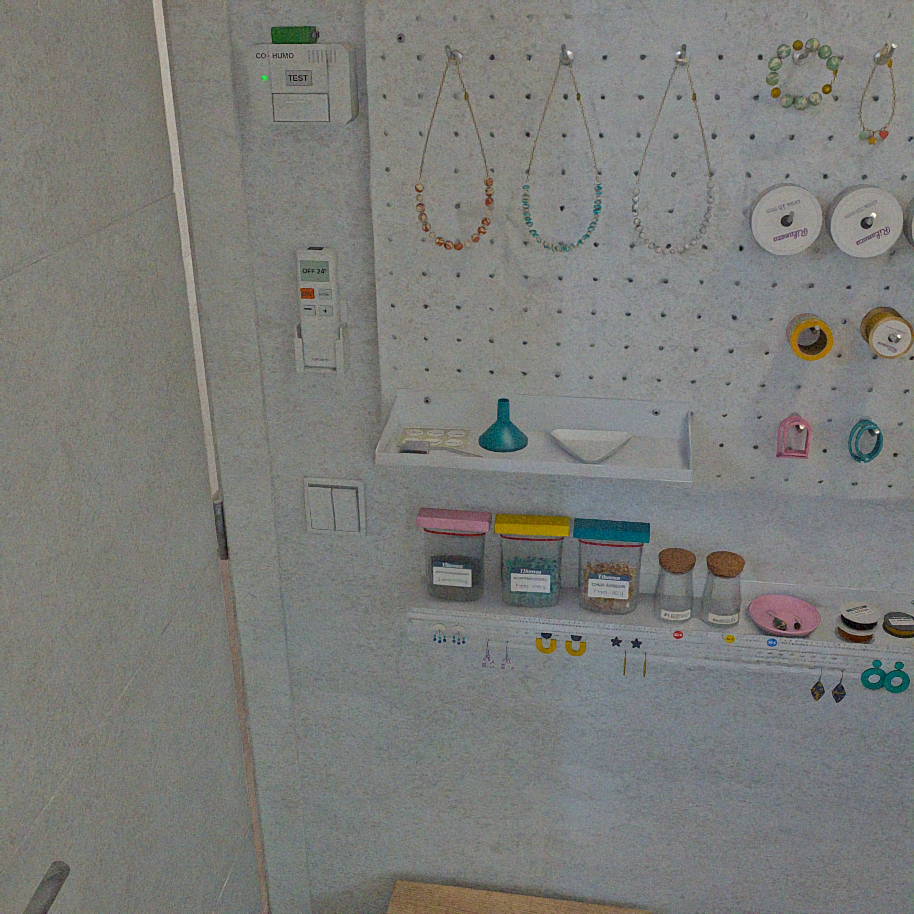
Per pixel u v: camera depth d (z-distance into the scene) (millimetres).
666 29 1088
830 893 1553
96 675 1117
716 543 1349
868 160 1107
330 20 1165
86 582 1086
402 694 1536
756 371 1221
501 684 1498
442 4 1116
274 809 1658
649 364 1240
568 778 1547
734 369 1225
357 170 1230
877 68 1070
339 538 1443
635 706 1474
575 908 1591
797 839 1522
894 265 1146
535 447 1253
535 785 1564
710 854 1561
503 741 1540
